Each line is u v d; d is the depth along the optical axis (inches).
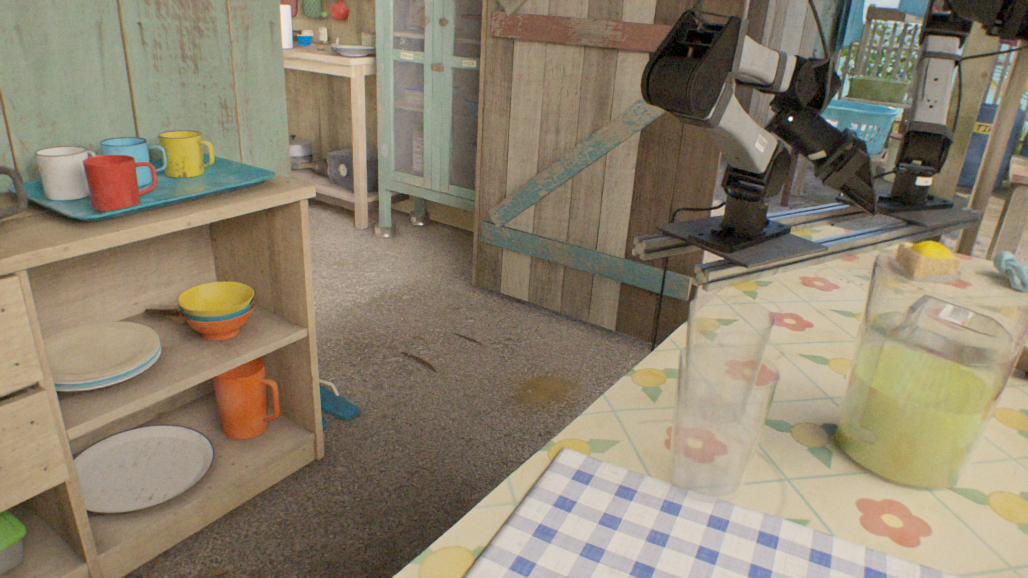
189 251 67.55
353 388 83.26
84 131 56.91
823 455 24.23
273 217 62.19
